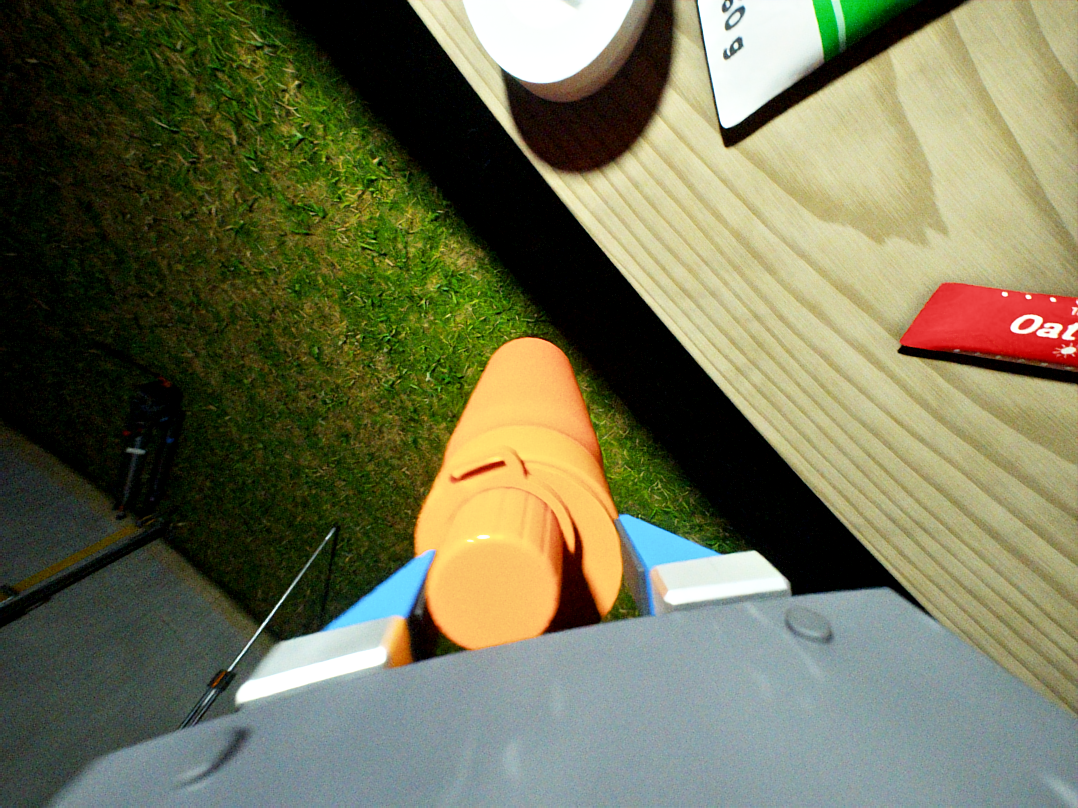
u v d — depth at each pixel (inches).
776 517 45.91
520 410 6.45
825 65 10.36
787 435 13.71
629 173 12.35
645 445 47.91
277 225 53.63
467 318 49.46
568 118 12.38
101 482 93.17
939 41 9.82
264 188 52.11
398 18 40.04
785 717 2.36
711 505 48.01
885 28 9.95
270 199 52.45
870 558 44.29
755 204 11.64
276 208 52.67
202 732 2.93
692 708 2.44
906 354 11.89
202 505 85.91
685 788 2.11
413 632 4.02
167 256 61.93
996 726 2.32
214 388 70.65
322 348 59.44
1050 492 12.23
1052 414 11.56
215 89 49.21
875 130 10.48
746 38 10.17
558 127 12.55
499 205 43.00
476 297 47.99
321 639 3.60
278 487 75.08
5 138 62.10
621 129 12.03
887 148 10.53
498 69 12.57
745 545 48.52
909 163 10.52
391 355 55.74
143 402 69.80
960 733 2.28
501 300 47.04
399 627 3.62
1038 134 9.91
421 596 4.26
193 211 56.54
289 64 45.08
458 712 2.62
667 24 10.97
